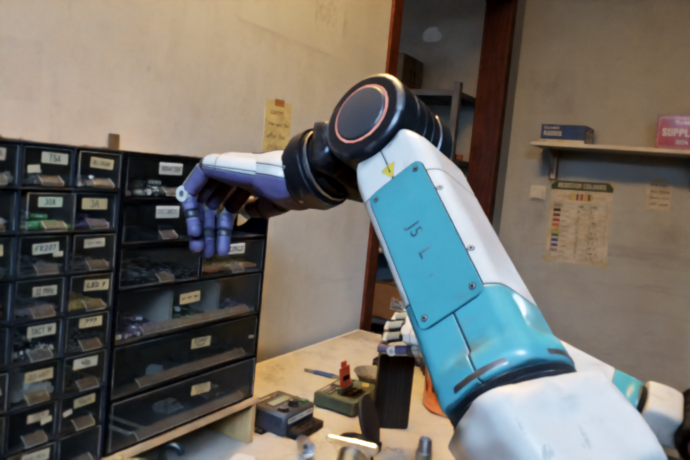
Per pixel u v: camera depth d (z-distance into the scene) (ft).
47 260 2.481
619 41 9.868
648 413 2.885
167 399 3.302
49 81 3.356
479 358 0.971
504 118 10.249
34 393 2.428
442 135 1.450
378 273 12.172
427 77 11.590
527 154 10.641
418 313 1.100
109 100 3.696
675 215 9.483
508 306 1.007
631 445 0.875
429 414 4.402
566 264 10.324
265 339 5.329
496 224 10.703
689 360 9.406
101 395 2.701
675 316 9.497
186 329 3.081
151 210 3.299
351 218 6.356
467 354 0.999
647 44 9.660
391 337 3.557
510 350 0.957
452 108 9.955
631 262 9.810
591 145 9.300
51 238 2.515
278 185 1.571
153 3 3.888
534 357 0.945
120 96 3.760
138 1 3.790
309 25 5.334
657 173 9.606
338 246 6.199
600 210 10.036
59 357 2.480
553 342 0.993
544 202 10.500
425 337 1.073
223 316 3.265
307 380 4.861
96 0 3.542
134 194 2.749
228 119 4.603
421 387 4.958
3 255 2.308
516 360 0.945
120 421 3.063
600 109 10.025
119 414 3.173
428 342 1.064
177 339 3.703
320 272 5.965
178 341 3.691
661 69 9.562
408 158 1.276
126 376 2.913
